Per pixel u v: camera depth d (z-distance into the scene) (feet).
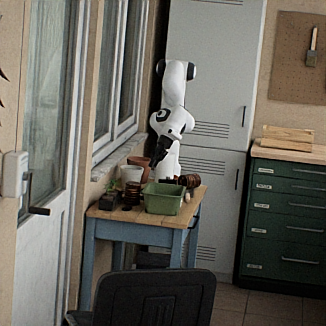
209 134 18.381
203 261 18.892
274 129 18.869
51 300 13.420
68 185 13.408
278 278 18.436
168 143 15.105
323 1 18.888
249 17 17.829
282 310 17.687
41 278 12.687
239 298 18.134
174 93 15.796
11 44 9.426
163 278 11.043
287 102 19.388
